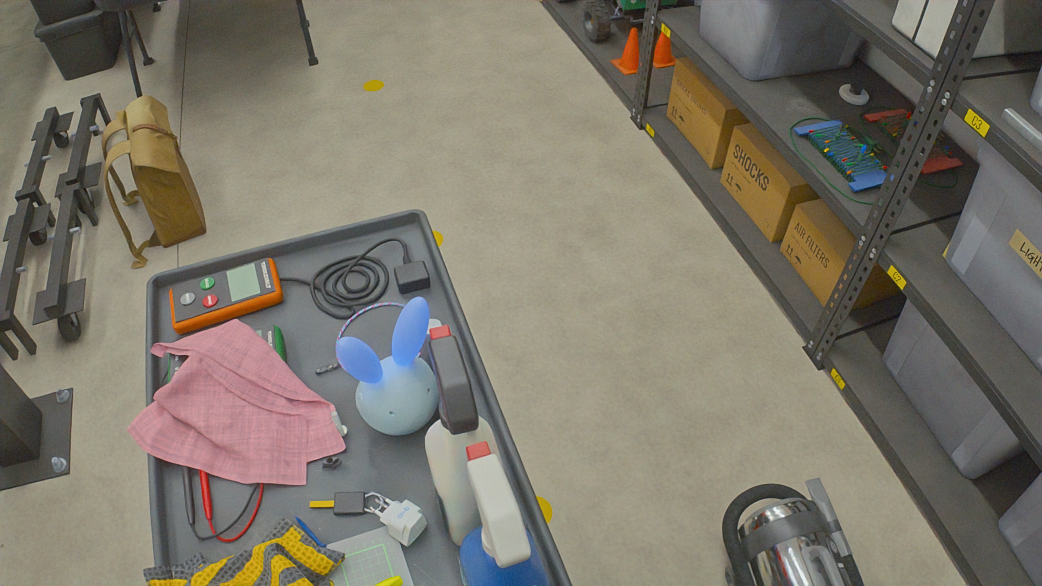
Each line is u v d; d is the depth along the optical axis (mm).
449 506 673
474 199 2436
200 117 2762
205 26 3310
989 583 1482
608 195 2467
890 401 1838
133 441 1769
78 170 2260
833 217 2029
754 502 1564
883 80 2149
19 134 2724
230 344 866
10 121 2798
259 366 856
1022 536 1483
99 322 2035
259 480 784
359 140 2651
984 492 1647
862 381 1881
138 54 3145
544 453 1802
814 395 1933
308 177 2502
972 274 1511
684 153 2528
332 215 2370
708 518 1689
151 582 671
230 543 745
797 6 1890
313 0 3469
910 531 1655
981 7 1142
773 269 2156
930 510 1636
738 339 2060
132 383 1893
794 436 1844
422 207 2404
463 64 3028
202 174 2513
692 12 2383
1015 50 1388
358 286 1006
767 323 2103
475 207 2409
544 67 3023
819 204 2065
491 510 510
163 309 967
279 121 2735
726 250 2304
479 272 2211
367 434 848
